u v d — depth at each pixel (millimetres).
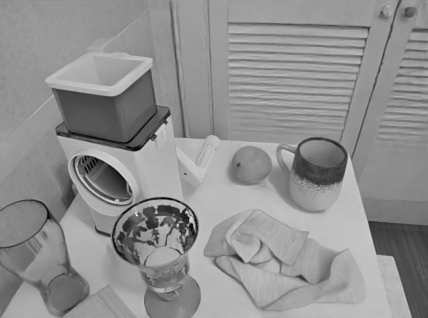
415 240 1439
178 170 462
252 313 393
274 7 973
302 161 457
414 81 1060
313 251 447
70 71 353
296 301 380
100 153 360
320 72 1102
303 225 496
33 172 543
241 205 533
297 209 522
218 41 1069
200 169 498
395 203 1425
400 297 414
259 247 440
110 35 790
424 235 1458
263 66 1110
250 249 426
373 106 1136
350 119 1185
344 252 417
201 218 514
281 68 1103
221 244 433
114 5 796
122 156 356
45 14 543
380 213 1480
